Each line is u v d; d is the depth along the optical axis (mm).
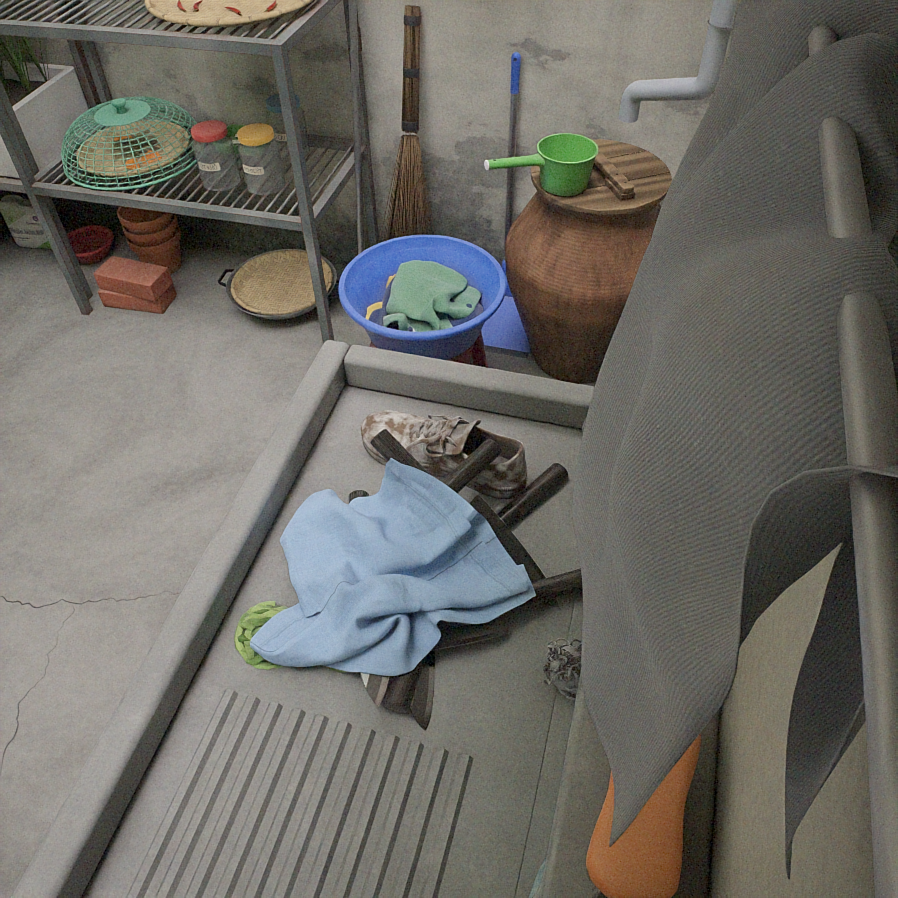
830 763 163
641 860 466
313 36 2058
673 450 180
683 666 167
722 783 530
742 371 150
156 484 2002
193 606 856
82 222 2795
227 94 2256
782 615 468
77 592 1791
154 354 2335
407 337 1766
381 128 2207
